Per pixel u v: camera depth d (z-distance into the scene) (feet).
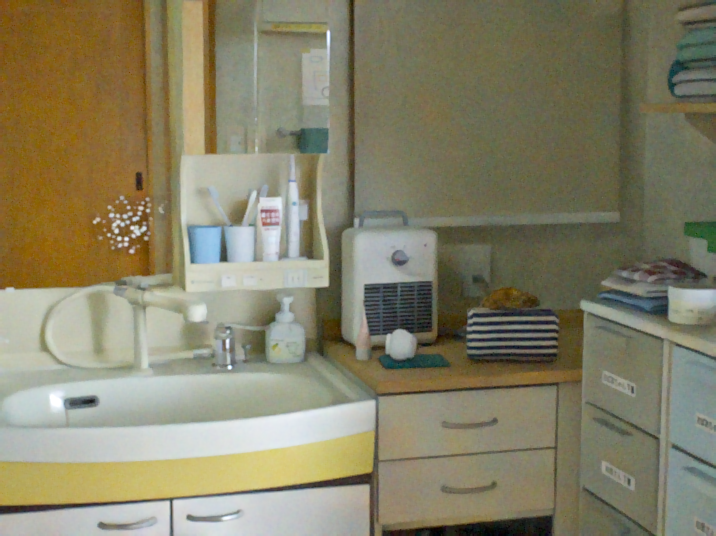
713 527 6.417
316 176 8.659
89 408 8.040
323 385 7.944
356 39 8.763
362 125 8.852
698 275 7.378
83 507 7.231
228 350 8.462
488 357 8.182
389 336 8.076
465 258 9.254
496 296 8.226
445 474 7.884
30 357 8.405
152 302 8.115
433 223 9.053
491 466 7.966
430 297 8.705
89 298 8.474
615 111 9.380
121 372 8.320
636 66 9.464
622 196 9.575
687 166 8.981
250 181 8.674
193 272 8.288
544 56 9.170
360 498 7.683
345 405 7.320
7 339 8.359
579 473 8.148
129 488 7.009
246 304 8.781
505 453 7.981
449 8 8.927
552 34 9.165
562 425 8.068
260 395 8.295
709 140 7.684
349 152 8.931
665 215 9.314
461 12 8.955
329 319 9.054
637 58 9.457
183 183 8.387
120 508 7.275
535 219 9.271
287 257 8.625
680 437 6.715
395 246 8.570
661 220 9.375
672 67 7.781
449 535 9.104
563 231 9.476
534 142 9.232
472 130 9.085
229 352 8.468
